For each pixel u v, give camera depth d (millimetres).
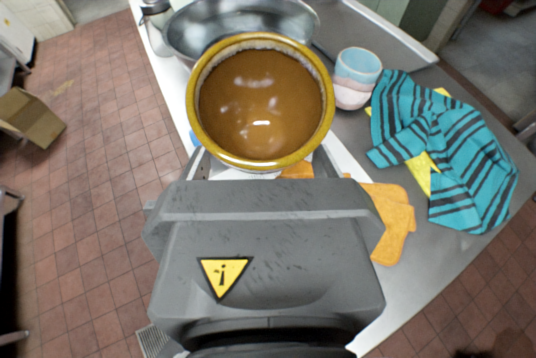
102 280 1063
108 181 1321
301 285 74
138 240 1167
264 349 55
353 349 258
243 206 97
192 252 82
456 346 947
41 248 1113
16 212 1204
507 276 1096
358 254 83
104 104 1621
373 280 75
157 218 94
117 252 1133
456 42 2214
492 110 1715
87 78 1779
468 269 1120
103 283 1056
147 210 112
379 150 376
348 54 377
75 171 1348
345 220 96
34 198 1252
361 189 112
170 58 503
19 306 970
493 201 350
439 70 515
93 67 1851
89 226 1189
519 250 1164
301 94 189
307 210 96
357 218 98
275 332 61
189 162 144
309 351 55
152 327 979
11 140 1467
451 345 951
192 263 79
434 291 288
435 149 379
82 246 1135
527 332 965
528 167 390
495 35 2410
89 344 920
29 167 1357
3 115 1284
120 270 1092
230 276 75
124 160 1391
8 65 1616
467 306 1032
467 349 938
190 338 64
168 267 77
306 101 187
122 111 1583
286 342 58
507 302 1032
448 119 410
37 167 1358
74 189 1290
